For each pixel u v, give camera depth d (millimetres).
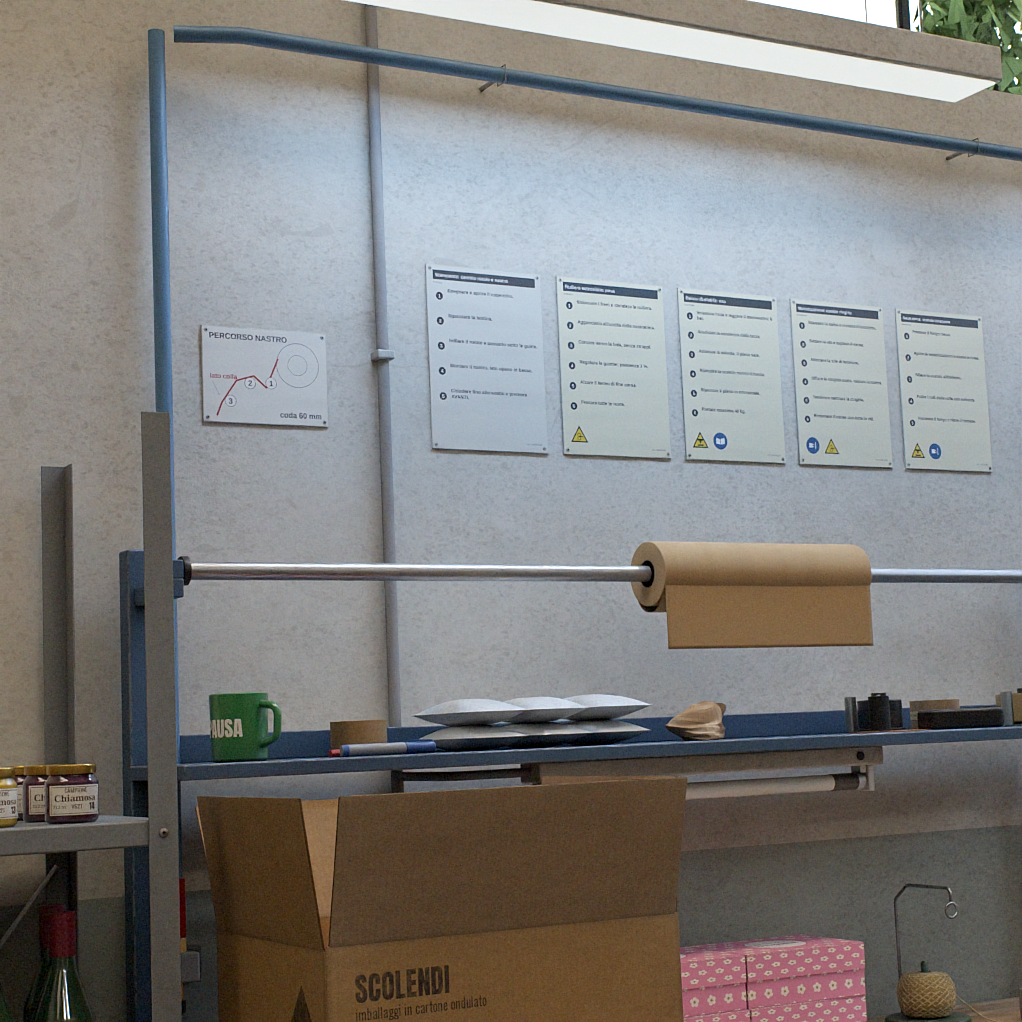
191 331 2766
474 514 2960
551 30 2845
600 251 3137
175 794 2186
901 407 3414
